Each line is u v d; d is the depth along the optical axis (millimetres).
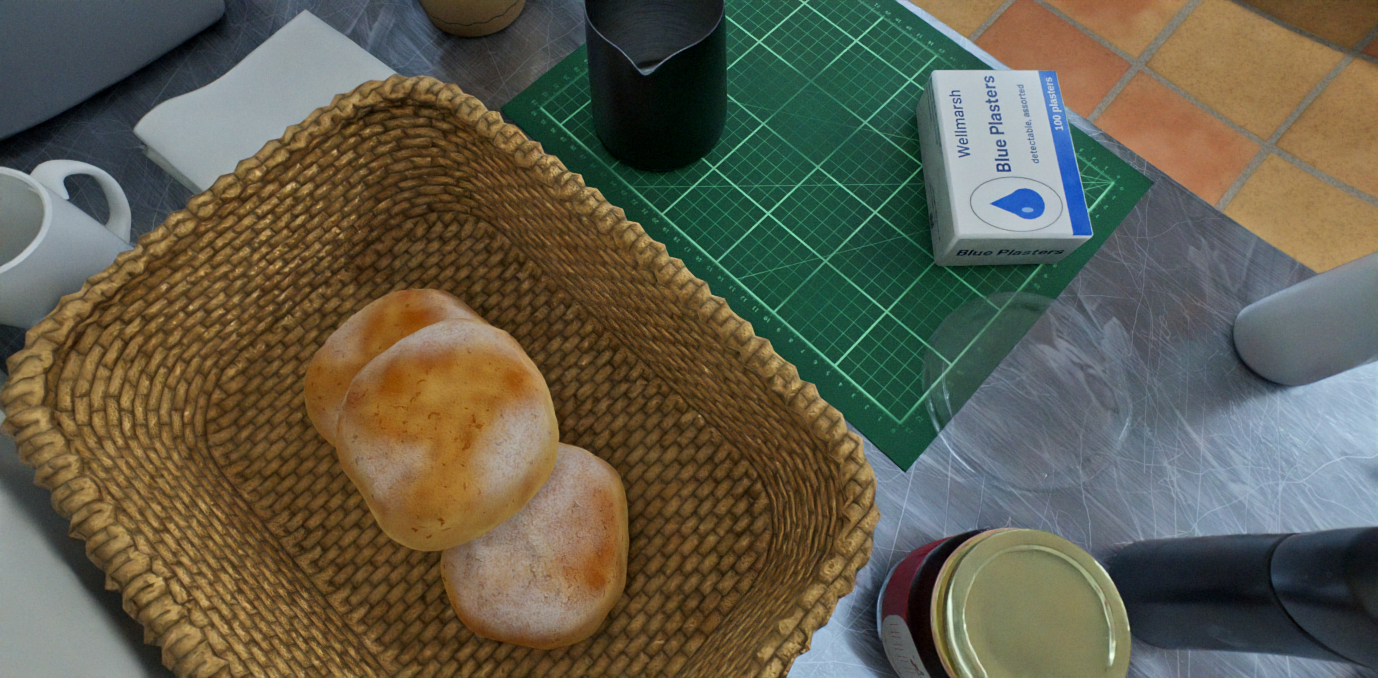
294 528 431
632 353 464
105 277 383
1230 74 1669
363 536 430
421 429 353
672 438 451
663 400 459
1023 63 1677
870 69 558
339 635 394
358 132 440
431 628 413
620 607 417
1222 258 504
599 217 398
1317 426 462
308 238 455
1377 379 474
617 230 395
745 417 412
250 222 423
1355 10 1725
